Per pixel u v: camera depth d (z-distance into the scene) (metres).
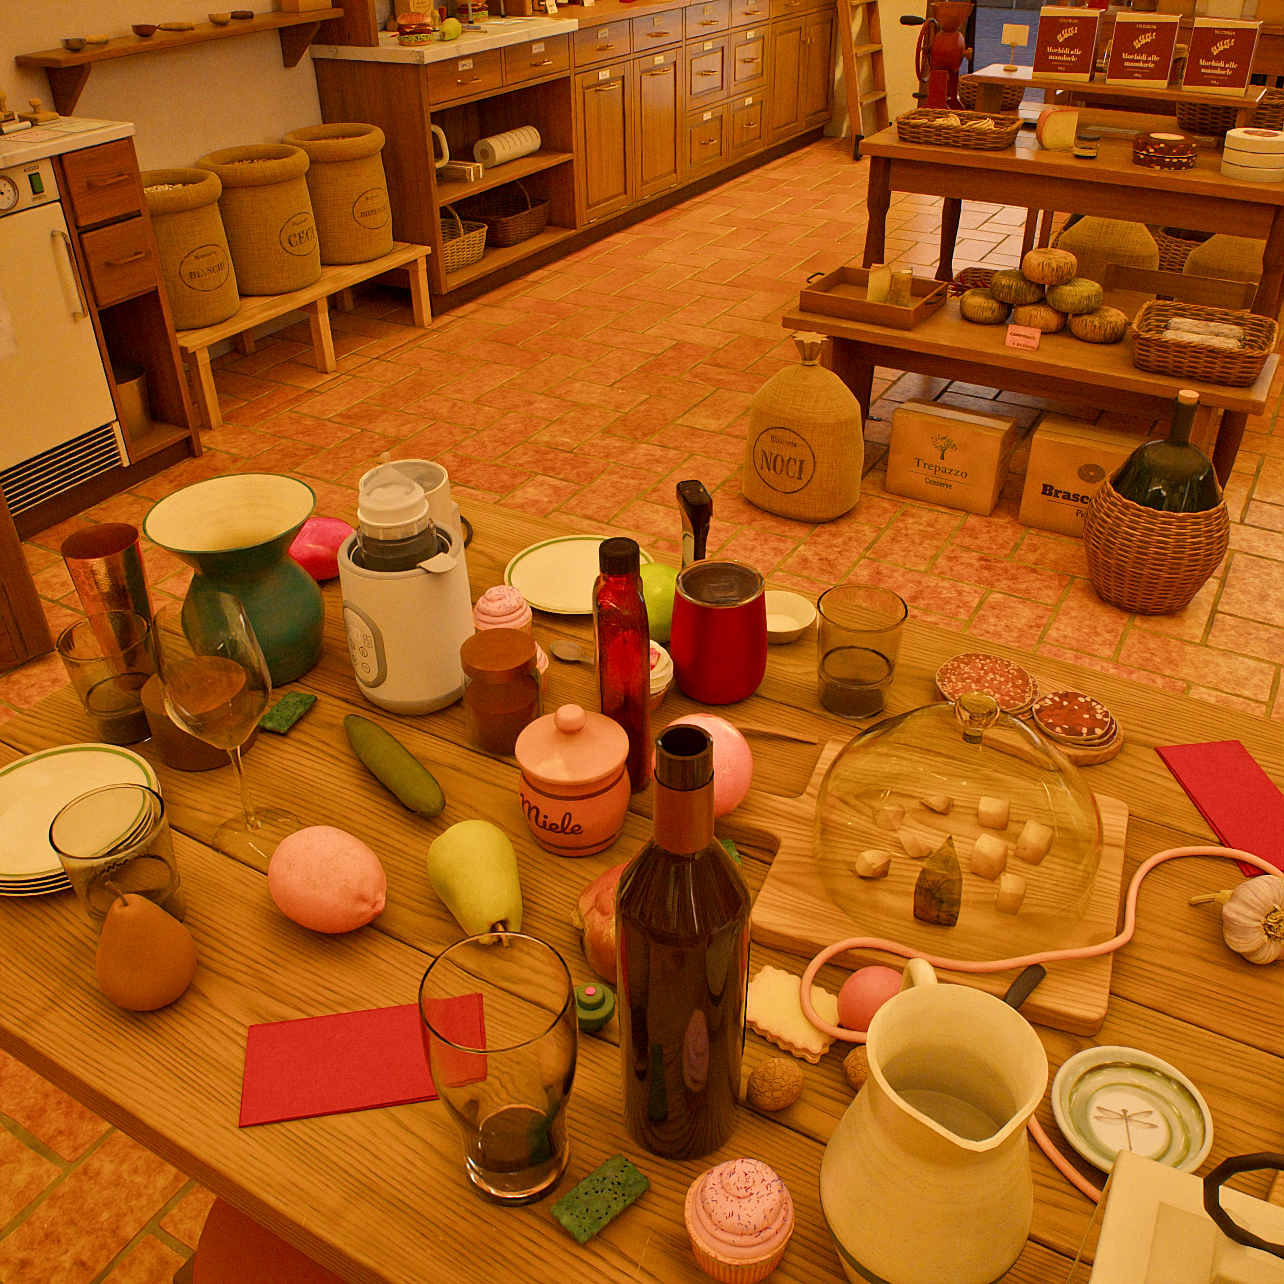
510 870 0.867
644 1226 0.686
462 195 4.177
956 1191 0.558
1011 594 2.689
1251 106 2.819
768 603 1.219
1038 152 2.945
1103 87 2.966
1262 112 3.033
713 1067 0.673
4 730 1.085
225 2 3.640
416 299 4.176
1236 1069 0.765
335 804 0.996
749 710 1.095
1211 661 2.457
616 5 4.779
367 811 0.988
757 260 4.832
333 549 1.270
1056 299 2.791
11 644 2.447
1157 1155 0.706
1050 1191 0.698
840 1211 0.605
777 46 5.950
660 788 0.587
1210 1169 0.706
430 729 1.079
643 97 5.014
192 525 1.116
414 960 0.856
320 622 1.139
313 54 3.982
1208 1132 0.701
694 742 0.595
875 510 3.026
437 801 0.950
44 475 2.967
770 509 3.003
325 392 3.737
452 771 1.029
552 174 4.782
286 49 3.869
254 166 3.469
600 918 0.829
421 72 3.825
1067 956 0.799
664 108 5.184
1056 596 2.676
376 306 4.428
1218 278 3.702
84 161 2.773
